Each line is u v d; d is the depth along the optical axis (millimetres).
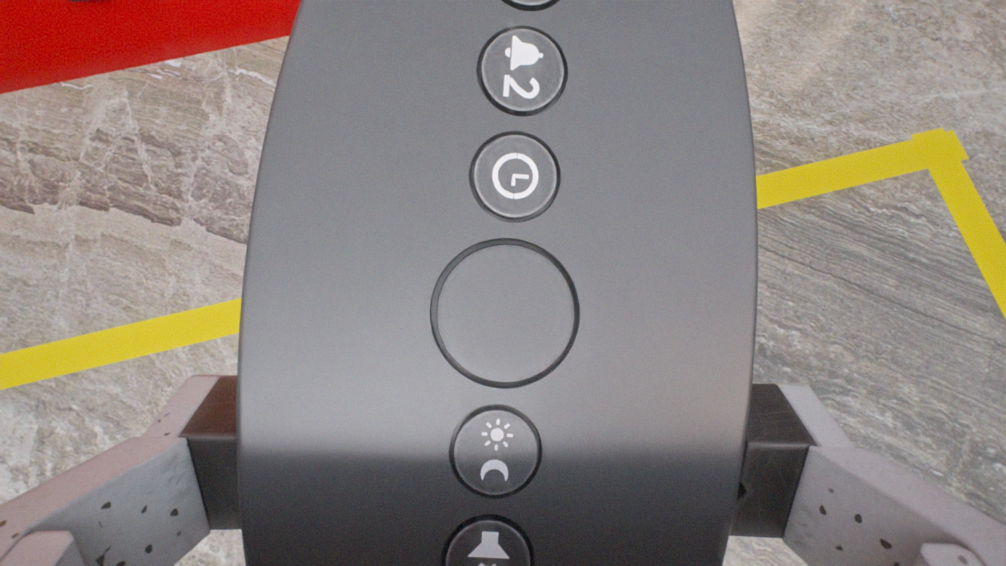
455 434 86
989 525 72
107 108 572
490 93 85
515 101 85
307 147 83
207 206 539
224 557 450
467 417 86
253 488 82
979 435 465
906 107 554
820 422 90
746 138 87
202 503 91
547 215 85
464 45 85
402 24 85
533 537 84
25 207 542
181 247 527
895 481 79
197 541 92
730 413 86
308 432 82
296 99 83
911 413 471
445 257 84
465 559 83
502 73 85
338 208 83
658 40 87
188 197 542
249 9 984
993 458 460
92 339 503
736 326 86
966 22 581
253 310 82
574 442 84
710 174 87
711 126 87
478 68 88
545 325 83
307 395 82
